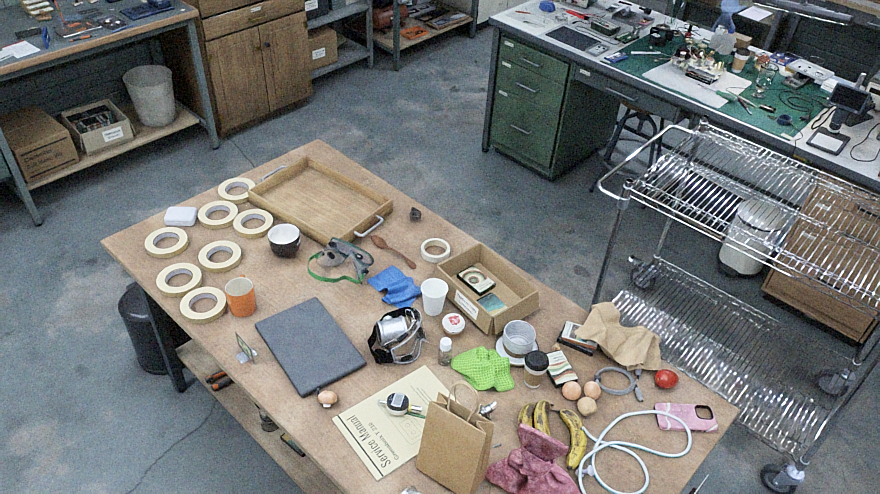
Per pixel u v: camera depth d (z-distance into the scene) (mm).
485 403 1811
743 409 2805
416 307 2059
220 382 2494
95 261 3261
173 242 2221
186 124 3892
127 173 3793
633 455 1709
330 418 1752
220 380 2533
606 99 3884
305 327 1951
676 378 1858
